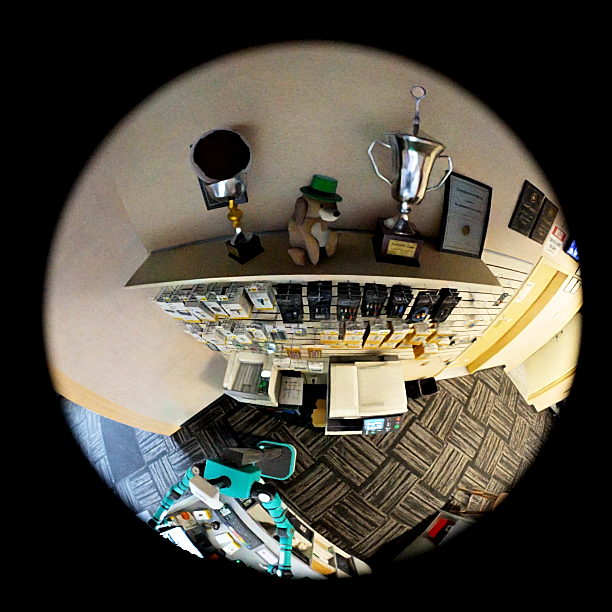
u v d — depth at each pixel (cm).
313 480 153.9
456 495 104.6
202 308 82.6
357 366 135.2
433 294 75.3
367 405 112.2
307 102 34.4
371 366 134.9
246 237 58.1
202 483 48.6
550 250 49.6
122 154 34.0
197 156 32.2
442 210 58.8
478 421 165.6
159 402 140.4
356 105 34.0
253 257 62.8
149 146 36.8
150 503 92.9
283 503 128.9
